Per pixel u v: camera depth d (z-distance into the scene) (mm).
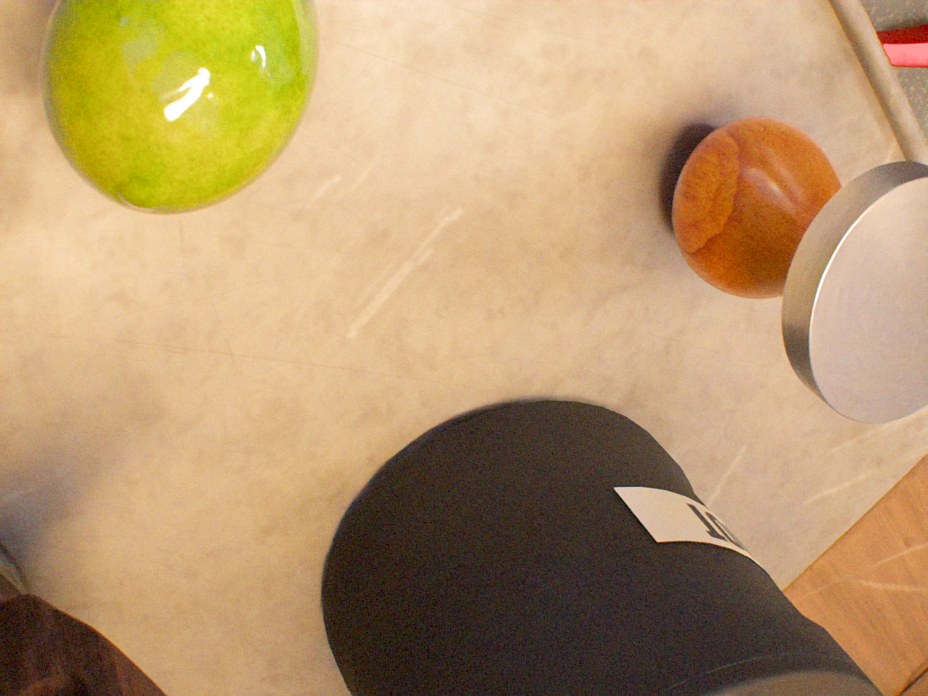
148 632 308
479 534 275
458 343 301
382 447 307
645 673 225
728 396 344
